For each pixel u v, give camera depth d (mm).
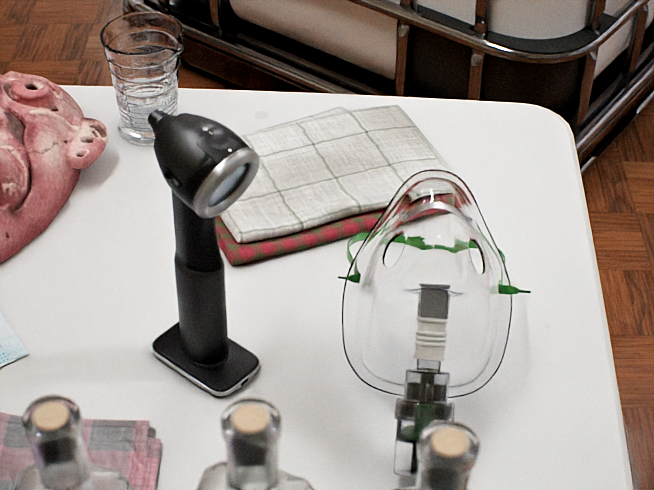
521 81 1906
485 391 762
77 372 770
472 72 1907
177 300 744
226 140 650
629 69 2135
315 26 2112
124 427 731
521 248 869
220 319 740
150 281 837
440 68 1974
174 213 699
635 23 2071
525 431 737
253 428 466
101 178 925
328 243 870
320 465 716
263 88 2328
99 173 930
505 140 970
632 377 1756
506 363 781
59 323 804
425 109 1002
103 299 822
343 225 872
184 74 2364
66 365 774
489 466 716
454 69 1955
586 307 822
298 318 811
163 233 876
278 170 921
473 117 994
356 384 766
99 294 826
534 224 890
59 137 900
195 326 741
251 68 2382
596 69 2030
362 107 1003
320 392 761
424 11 1911
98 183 921
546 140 972
